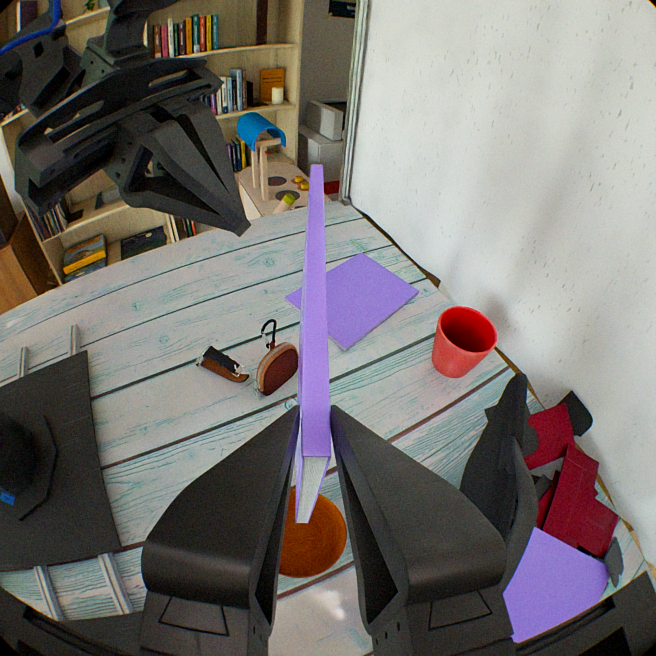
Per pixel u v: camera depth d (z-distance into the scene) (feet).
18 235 3.990
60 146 0.322
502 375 1.963
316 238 0.608
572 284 1.458
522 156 1.434
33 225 4.113
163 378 1.795
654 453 1.098
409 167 2.283
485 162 1.708
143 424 1.596
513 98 1.321
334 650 0.957
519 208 1.610
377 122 2.364
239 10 4.060
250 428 1.658
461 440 1.674
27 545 0.919
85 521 1.119
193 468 1.483
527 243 1.675
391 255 2.649
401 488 0.220
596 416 1.468
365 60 2.125
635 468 1.220
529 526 0.483
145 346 1.925
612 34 0.629
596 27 0.677
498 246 1.847
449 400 1.834
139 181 0.534
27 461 1.135
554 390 1.715
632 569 1.014
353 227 2.870
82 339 1.907
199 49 3.780
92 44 0.314
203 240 2.644
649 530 1.071
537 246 1.599
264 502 0.201
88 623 0.767
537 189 1.467
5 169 3.713
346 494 0.305
